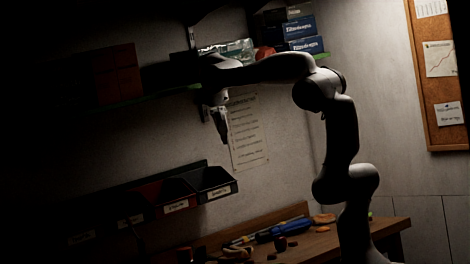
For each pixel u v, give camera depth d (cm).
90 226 430.7
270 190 509.3
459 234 480.5
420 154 486.3
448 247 485.6
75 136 441.9
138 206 444.9
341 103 402.8
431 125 478.1
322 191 405.0
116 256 452.3
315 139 524.9
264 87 509.6
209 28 489.7
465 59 102.4
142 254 423.2
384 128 496.7
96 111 415.2
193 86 446.2
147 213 439.5
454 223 481.1
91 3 415.0
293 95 405.9
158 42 470.9
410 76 482.1
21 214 423.6
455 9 102.1
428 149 480.4
